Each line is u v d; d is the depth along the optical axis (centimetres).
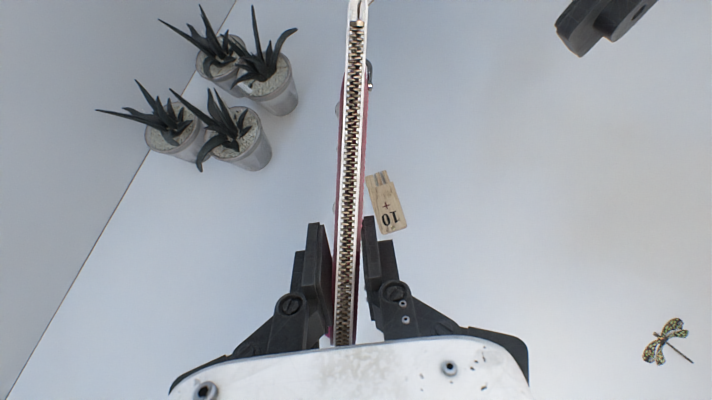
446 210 57.1
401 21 73.7
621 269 49.0
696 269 47.2
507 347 12.1
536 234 53.0
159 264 64.3
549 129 58.5
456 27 70.2
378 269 14.2
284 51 77.4
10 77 51.5
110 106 65.4
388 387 9.3
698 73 56.8
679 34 59.9
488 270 52.5
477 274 52.6
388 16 74.9
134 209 70.1
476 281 52.3
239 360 10.6
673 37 60.0
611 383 44.7
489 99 62.8
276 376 9.9
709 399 42.2
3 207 54.3
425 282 53.7
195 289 61.1
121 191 71.4
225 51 68.9
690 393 42.8
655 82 57.7
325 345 53.4
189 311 59.8
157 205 69.3
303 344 12.4
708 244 48.0
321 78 72.5
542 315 48.9
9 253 56.4
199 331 58.2
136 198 71.0
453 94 64.7
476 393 9.0
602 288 48.7
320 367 10.0
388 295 13.5
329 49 74.9
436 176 59.6
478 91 63.9
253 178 67.0
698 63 57.4
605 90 59.0
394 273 15.0
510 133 59.7
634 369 44.7
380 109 66.8
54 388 59.8
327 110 69.2
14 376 61.3
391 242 16.5
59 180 60.6
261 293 58.4
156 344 58.9
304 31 78.4
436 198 58.2
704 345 44.1
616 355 45.6
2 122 51.8
